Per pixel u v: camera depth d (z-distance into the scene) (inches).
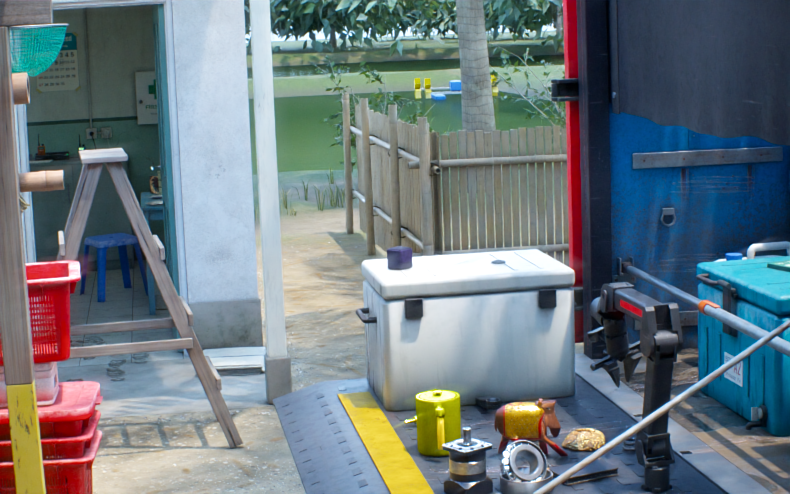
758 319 154.73
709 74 151.89
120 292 416.04
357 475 147.08
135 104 465.07
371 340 177.88
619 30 180.31
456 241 373.07
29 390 180.19
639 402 168.78
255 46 277.32
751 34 140.36
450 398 150.81
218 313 329.62
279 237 283.56
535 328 170.62
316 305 386.62
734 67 144.86
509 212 374.29
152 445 262.10
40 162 446.55
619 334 143.51
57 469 211.96
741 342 159.58
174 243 332.23
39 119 460.55
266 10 276.72
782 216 193.91
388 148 429.46
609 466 142.75
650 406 135.47
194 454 255.83
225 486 237.38
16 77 181.14
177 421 277.74
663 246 191.61
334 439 160.66
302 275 432.84
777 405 151.80
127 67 462.92
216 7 320.08
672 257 192.05
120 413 284.72
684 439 153.29
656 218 190.88
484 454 138.18
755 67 140.03
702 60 153.48
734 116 145.39
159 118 355.64
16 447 180.97
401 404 169.23
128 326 270.23
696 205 191.57
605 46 184.89
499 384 170.88
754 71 140.32
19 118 318.05
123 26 460.80
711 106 151.91
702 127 154.47
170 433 269.61
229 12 320.72
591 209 187.71
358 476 146.70
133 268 456.51
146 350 252.21
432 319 168.37
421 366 168.97
